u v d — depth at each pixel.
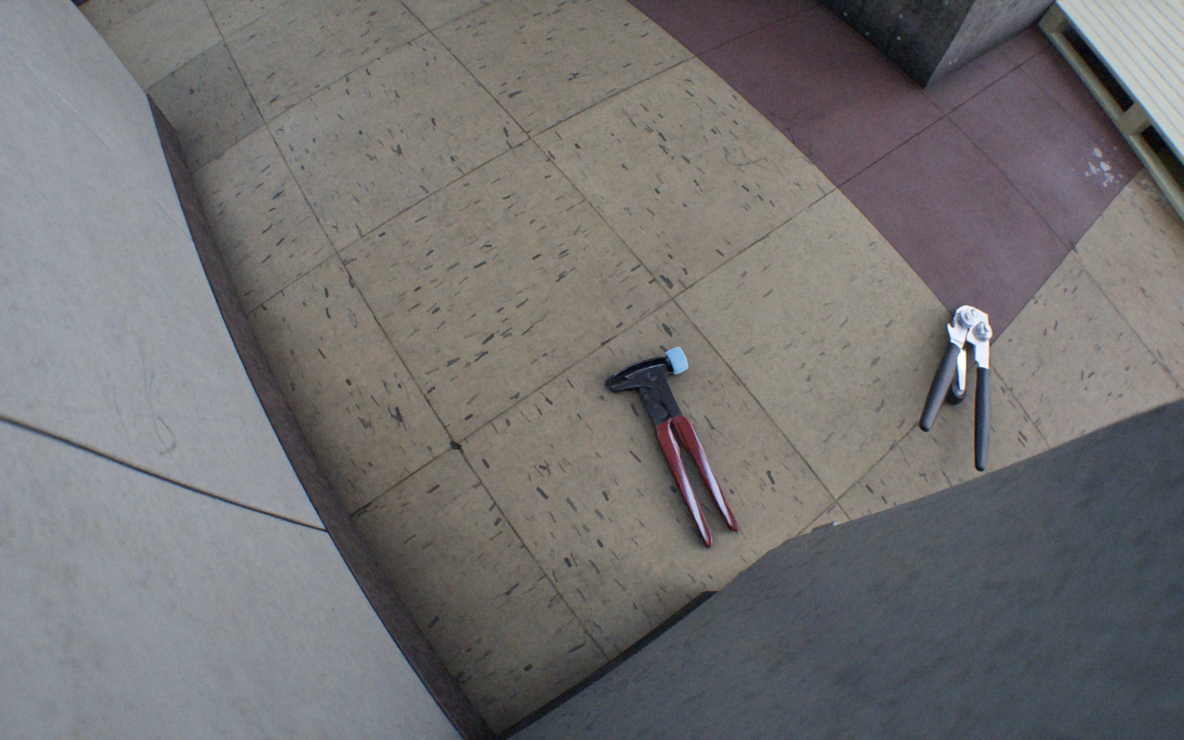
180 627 0.232
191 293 0.559
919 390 0.713
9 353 0.211
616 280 0.759
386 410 0.702
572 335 0.734
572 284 0.757
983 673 0.116
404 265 0.766
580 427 0.697
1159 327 0.750
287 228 0.787
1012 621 0.125
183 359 0.444
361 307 0.746
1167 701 0.072
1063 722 0.082
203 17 0.971
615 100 0.861
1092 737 0.075
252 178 0.819
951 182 0.827
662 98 0.864
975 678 0.117
